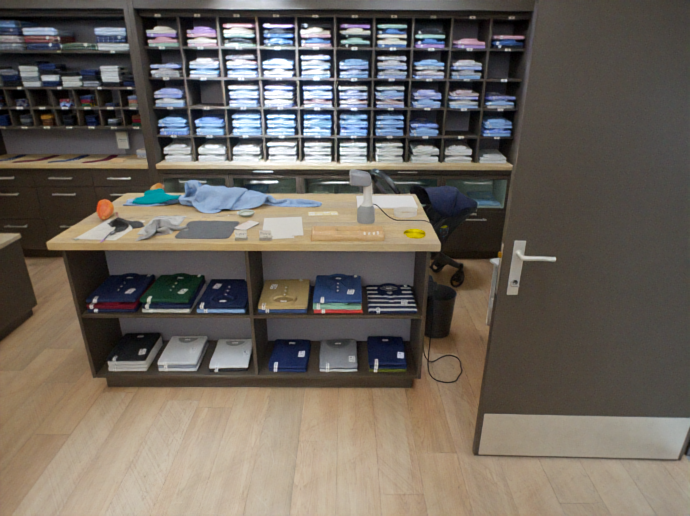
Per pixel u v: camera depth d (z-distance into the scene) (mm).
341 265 2708
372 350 2702
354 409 2507
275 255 2681
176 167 4002
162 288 2536
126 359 2575
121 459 2181
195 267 2708
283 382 2658
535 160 1667
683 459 2198
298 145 4367
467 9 3567
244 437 2316
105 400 2559
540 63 1544
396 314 2454
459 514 1928
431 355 2971
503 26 4024
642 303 1872
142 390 2638
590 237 1772
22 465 2144
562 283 1849
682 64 1531
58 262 4287
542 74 1556
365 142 4103
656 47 1514
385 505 1966
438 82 4197
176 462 2168
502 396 2070
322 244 2242
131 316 2437
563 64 1543
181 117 4049
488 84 4206
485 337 3167
